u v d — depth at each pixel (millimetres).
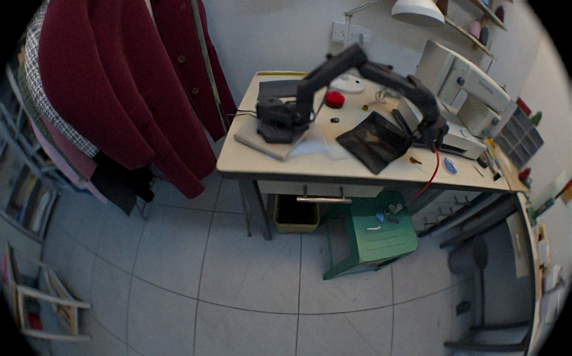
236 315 779
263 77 608
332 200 413
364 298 817
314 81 249
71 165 318
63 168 316
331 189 448
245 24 496
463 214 617
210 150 597
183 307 772
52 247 716
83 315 492
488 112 246
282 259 964
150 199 705
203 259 950
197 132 493
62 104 93
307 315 785
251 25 502
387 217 610
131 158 278
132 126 247
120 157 259
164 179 1268
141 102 256
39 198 724
